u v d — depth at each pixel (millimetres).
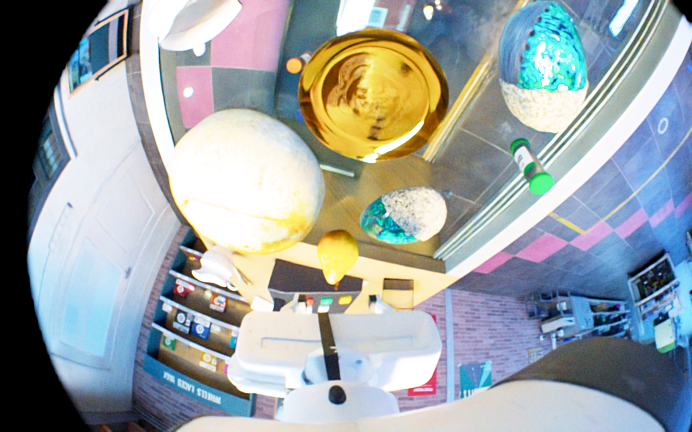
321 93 194
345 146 244
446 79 170
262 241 251
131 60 429
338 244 354
